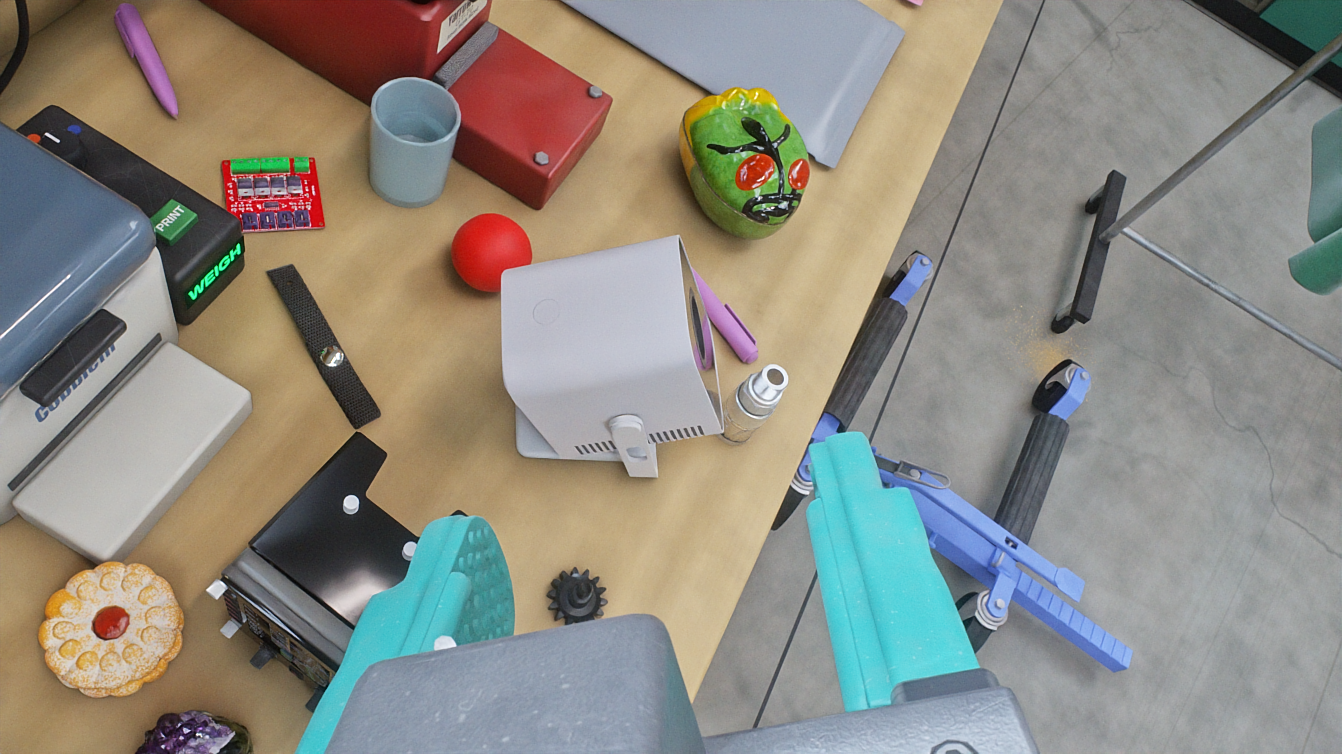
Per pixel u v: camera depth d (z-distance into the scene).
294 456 0.625
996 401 2.024
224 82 0.743
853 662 0.123
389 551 0.517
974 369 2.047
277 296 0.674
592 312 0.560
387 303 0.696
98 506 0.550
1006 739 0.093
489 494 0.652
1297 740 1.851
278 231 0.697
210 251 0.611
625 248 0.578
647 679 0.082
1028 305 2.184
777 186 0.760
